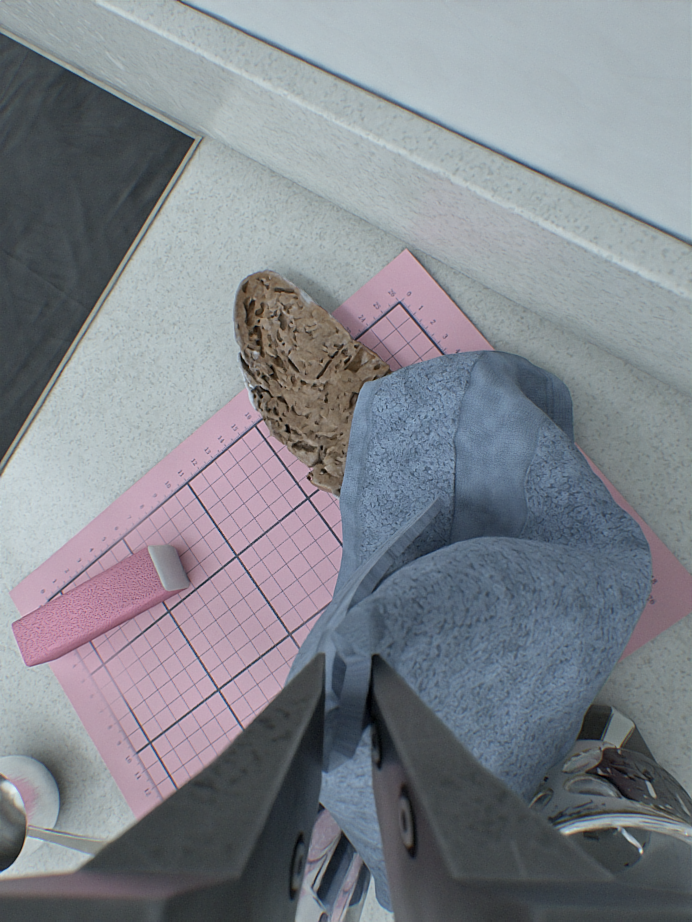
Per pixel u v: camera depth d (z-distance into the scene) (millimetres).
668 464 302
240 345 345
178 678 354
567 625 177
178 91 338
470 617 144
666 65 155
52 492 391
